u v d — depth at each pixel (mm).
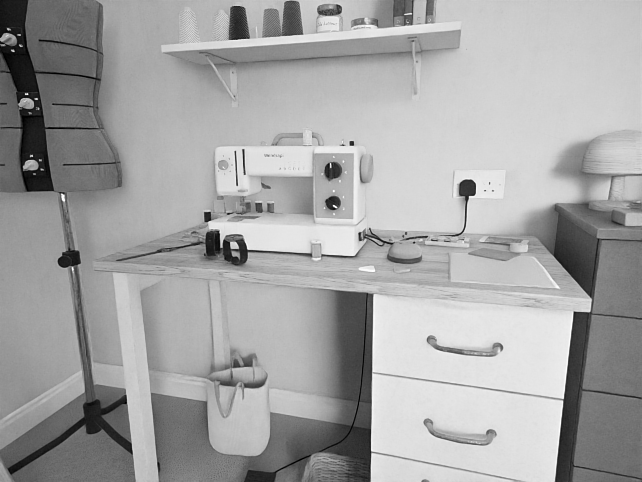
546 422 888
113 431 1479
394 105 1355
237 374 1548
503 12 1225
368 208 1448
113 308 1840
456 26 1068
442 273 950
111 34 1568
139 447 1236
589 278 981
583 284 1020
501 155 1303
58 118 1211
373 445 1010
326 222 1102
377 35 1120
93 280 1837
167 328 1786
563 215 1176
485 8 1234
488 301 845
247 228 1138
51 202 1692
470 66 1275
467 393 920
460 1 1247
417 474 995
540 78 1234
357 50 1282
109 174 1293
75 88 1219
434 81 1310
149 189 1666
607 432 1007
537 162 1281
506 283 875
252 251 1159
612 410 993
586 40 1187
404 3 1129
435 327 908
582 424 1018
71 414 1729
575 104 1225
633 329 945
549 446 897
